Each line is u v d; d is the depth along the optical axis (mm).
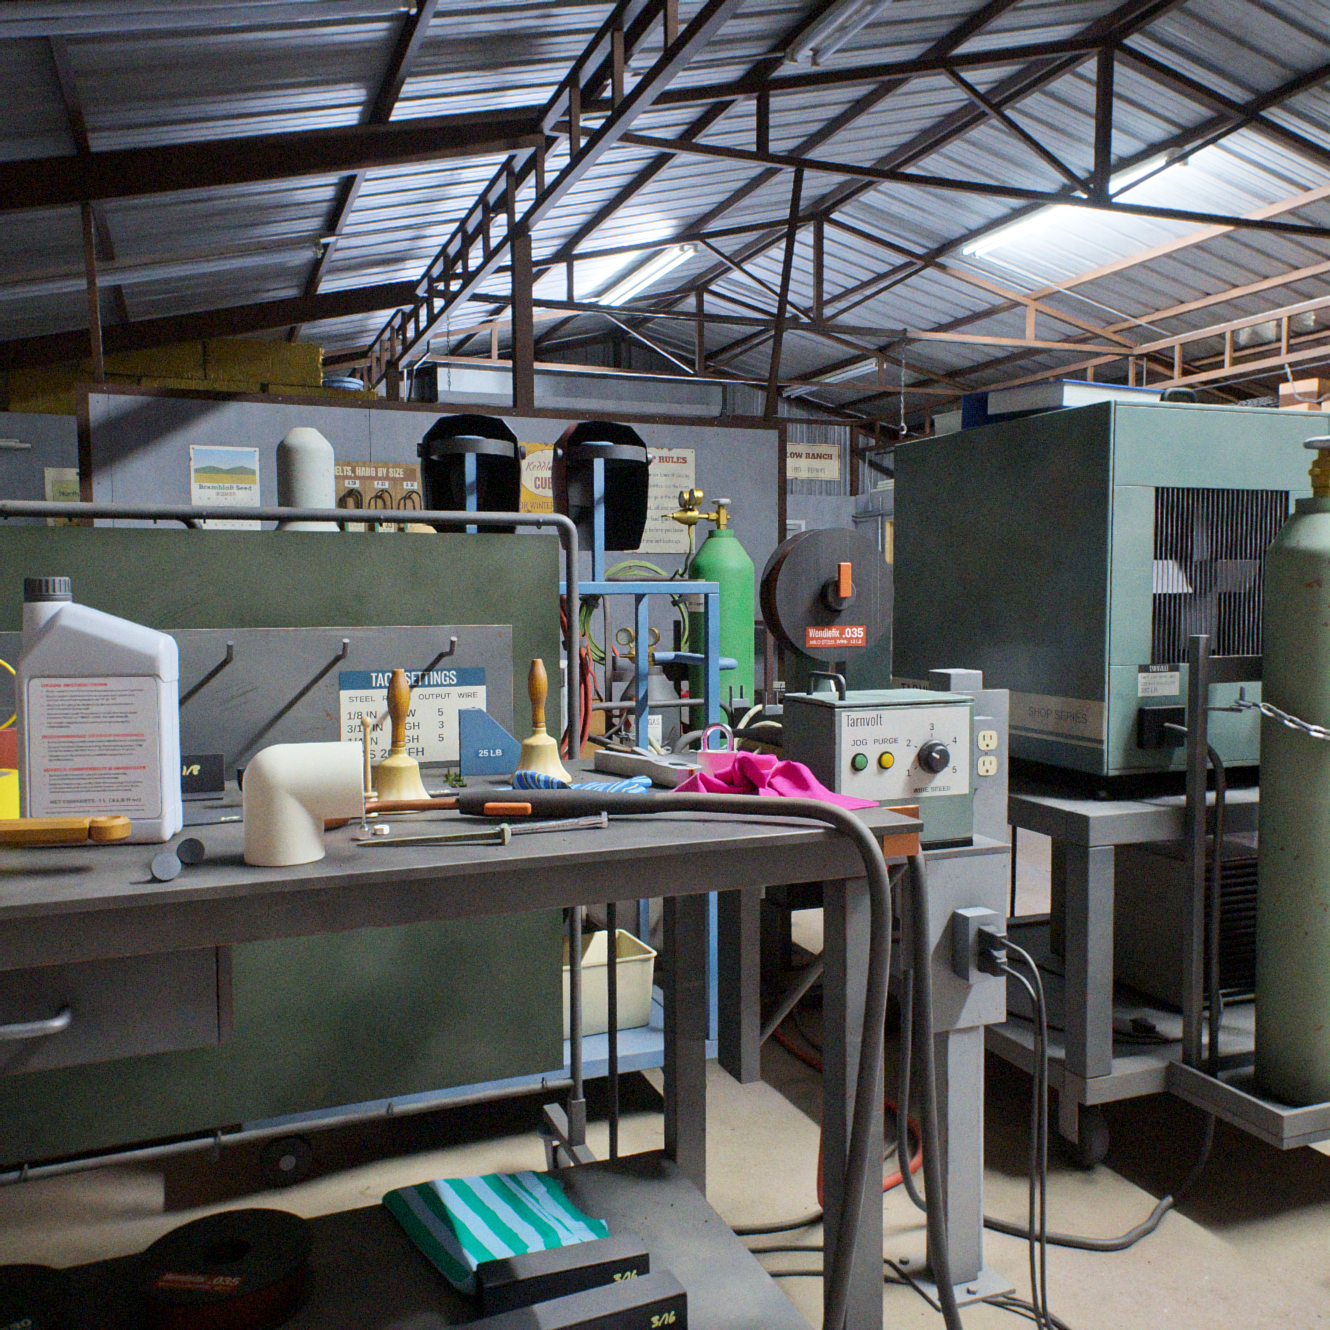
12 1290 1381
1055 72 7925
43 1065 1032
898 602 2922
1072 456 2338
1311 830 2111
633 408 15470
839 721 1572
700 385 15748
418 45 5036
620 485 2869
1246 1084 2251
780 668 7226
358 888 1097
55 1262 2017
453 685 1686
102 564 1800
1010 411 2550
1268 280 10302
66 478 9232
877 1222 1326
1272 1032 2179
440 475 2735
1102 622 2273
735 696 4078
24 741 1165
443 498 2740
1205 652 2207
